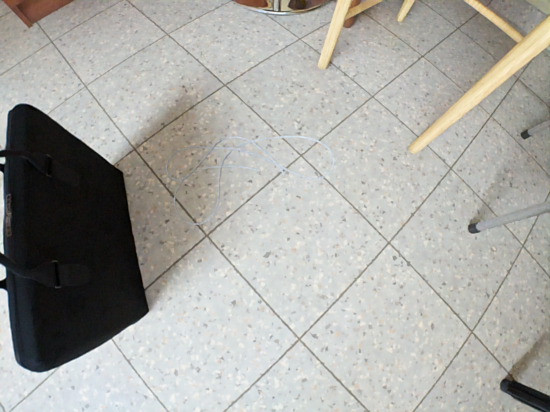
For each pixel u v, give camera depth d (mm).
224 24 663
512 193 570
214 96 591
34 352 212
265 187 534
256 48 641
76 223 333
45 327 230
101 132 550
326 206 530
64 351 243
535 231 546
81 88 583
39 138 298
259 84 607
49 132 321
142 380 421
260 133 569
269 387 432
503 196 566
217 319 459
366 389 438
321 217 523
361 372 446
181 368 432
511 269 515
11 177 256
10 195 247
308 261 498
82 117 559
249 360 443
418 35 704
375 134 587
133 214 503
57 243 285
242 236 504
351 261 502
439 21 737
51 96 574
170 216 506
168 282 472
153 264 479
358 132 585
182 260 484
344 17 487
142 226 498
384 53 667
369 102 612
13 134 271
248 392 427
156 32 645
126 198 505
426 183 560
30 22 637
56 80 588
